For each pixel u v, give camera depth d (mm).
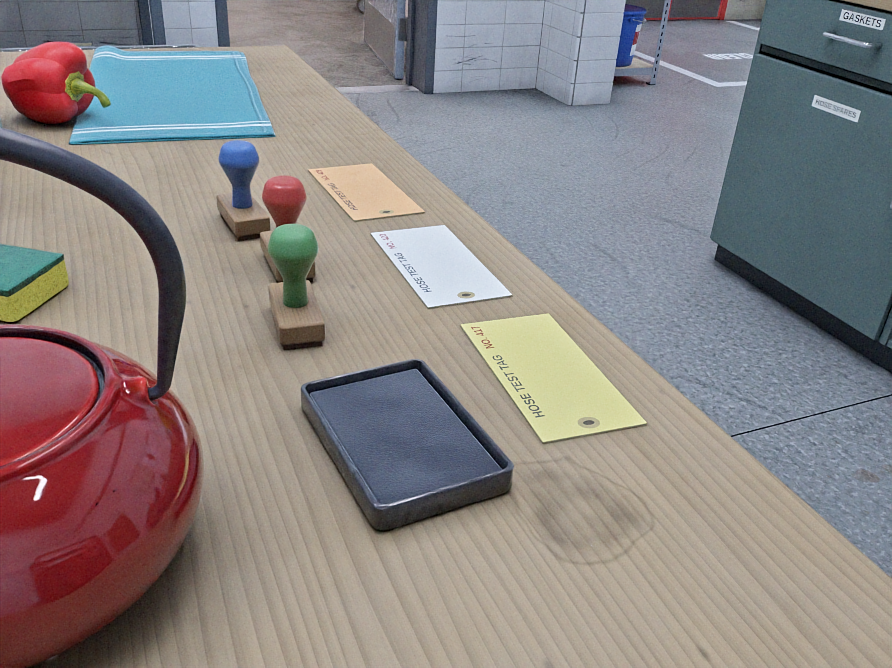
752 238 2374
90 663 309
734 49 5741
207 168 772
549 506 399
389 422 429
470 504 397
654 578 363
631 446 444
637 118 4021
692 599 354
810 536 392
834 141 2061
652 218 2893
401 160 827
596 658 325
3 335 346
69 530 274
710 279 2492
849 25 1969
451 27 4058
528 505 399
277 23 5516
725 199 2451
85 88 838
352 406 440
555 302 583
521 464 425
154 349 498
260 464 412
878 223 1982
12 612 262
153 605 333
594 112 4067
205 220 668
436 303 567
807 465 1734
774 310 2342
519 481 414
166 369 319
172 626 325
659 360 2065
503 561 366
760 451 1766
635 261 2571
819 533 395
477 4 4054
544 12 4213
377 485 387
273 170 779
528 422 456
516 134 3663
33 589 265
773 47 2195
